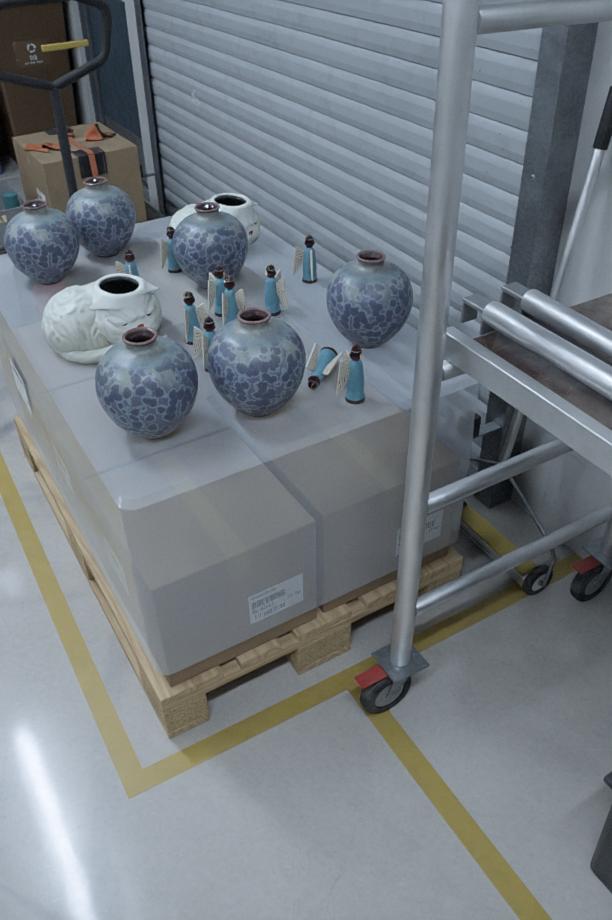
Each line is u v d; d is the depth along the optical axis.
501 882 1.427
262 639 1.692
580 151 1.655
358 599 1.830
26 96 4.582
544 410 1.059
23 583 2.052
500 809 1.541
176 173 3.626
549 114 1.589
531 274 1.803
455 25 0.897
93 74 4.623
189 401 1.361
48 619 1.953
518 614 1.940
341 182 2.415
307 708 1.738
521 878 1.432
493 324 1.158
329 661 1.840
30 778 1.610
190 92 3.191
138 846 1.495
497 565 1.643
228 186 3.182
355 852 1.480
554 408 1.040
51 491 2.126
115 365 1.311
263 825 1.526
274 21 2.449
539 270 1.810
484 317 1.169
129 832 1.517
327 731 1.692
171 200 3.803
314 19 2.248
